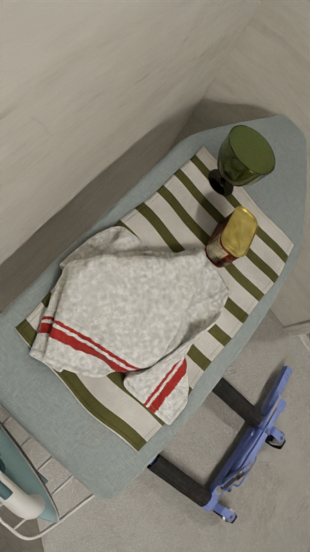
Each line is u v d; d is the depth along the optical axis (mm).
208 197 724
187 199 721
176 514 1437
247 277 697
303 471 1460
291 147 762
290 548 1384
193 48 576
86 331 637
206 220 715
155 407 650
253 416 1389
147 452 642
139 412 652
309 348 1562
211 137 752
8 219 625
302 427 1499
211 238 691
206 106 1085
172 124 1049
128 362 628
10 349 668
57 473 1469
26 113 379
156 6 345
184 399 645
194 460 1479
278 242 712
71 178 712
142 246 688
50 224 885
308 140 831
